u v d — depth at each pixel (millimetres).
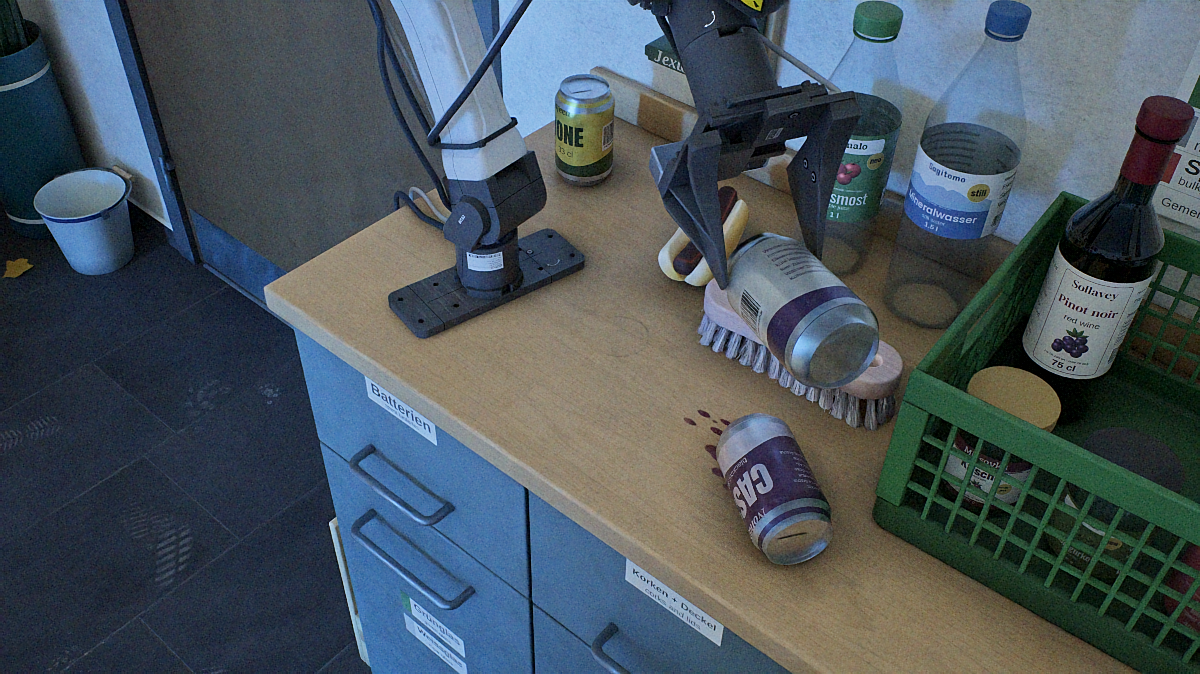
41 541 1948
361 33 1652
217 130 2143
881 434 955
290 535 1968
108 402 2209
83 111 2556
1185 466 925
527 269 1103
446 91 942
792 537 819
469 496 1049
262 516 1999
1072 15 940
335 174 1924
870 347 699
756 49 721
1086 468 715
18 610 1840
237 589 1880
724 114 685
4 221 2663
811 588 832
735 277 740
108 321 2395
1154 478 774
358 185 1891
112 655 1780
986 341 943
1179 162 938
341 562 1595
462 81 930
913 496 895
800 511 809
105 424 2164
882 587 834
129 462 2091
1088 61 951
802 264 714
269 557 1931
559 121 1184
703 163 686
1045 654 793
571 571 987
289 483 2059
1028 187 1050
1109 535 733
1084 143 991
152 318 2405
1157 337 955
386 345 1029
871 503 896
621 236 1165
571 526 943
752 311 722
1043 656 792
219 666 1768
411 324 1036
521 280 1085
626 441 943
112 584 1882
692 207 741
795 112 688
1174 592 728
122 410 2193
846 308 677
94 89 2445
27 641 1796
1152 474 777
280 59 1847
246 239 2317
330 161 1912
